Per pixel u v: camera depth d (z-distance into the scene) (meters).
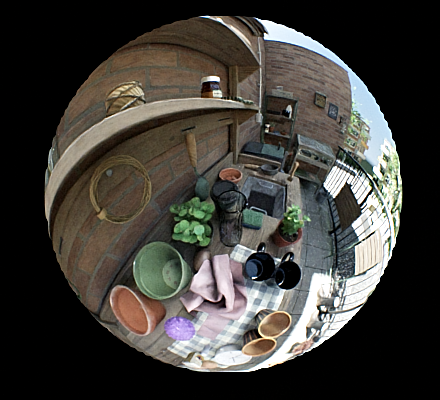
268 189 0.623
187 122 0.259
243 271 0.232
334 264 0.706
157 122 0.208
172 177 0.336
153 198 0.285
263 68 0.774
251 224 0.364
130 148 0.149
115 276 0.152
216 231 0.384
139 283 0.147
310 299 0.516
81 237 0.074
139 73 0.079
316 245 0.984
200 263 0.254
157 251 0.245
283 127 1.557
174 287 0.231
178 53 0.102
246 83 0.551
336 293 0.382
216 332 0.123
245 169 0.680
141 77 0.093
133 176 0.206
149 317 0.082
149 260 0.226
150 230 0.294
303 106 1.089
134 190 0.216
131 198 0.212
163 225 0.305
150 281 0.186
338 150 1.107
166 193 0.330
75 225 0.053
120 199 0.184
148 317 0.079
